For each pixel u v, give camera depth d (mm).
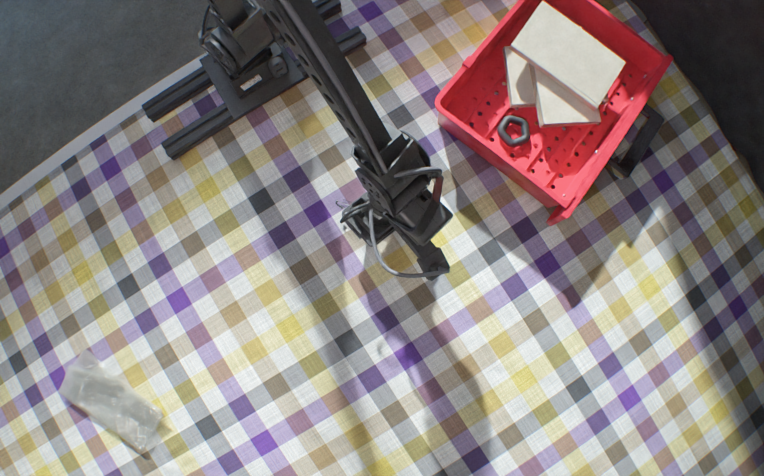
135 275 858
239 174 882
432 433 821
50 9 1919
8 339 842
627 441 815
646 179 879
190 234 868
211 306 851
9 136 1838
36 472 807
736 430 813
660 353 835
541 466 811
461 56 911
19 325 845
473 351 839
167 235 868
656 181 878
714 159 884
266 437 820
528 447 816
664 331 841
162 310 850
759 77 742
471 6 926
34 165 1820
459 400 828
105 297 853
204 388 832
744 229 865
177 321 847
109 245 866
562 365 835
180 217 872
